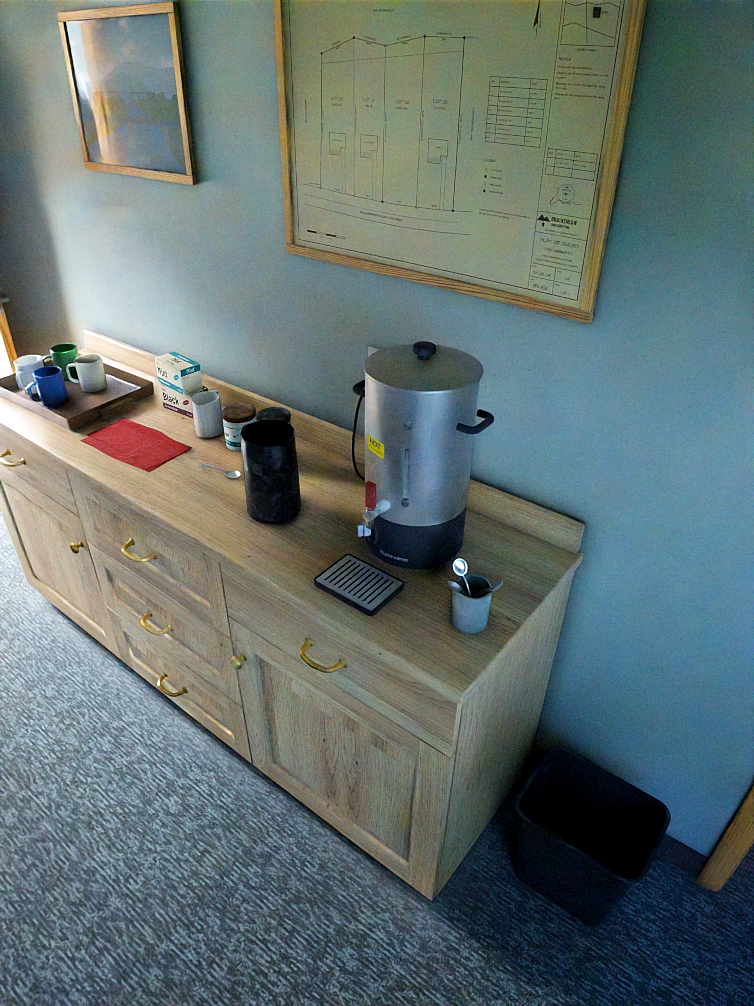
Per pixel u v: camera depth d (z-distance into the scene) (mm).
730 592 1288
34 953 1519
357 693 1342
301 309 1666
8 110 2073
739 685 1366
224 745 2020
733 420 1142
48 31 1784
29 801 1846
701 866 1661
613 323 1199
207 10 1428
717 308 1078
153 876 1686
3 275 2592
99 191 1962
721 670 1378
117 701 2146
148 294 2038
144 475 1663
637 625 1462
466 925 1602
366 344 1586
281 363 1801
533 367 1340
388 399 1174
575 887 1533
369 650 1232
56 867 1694
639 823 1591
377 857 1643
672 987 1480
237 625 1536
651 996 1466
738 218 1000
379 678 1268
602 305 1196
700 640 1378
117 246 2028
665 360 1170
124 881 1672
